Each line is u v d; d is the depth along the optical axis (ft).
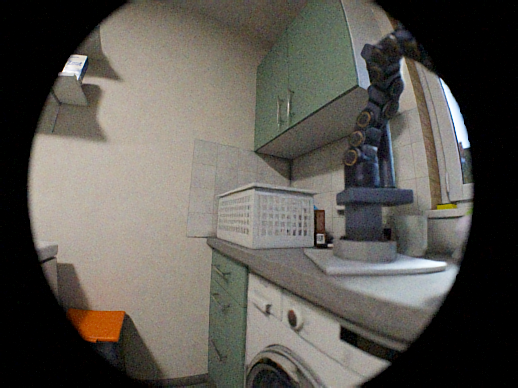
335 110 2.708
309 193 2.858
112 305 2.944
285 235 2.601
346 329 1.129
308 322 1.432
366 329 1.020
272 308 1.884
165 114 3.761
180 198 3.699
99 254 2.978
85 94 3.126
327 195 3.773
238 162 4.318
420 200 2.292
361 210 1.613
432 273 1.154
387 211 2.689
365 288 0.972
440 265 1.178
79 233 2.880
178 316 3.391
